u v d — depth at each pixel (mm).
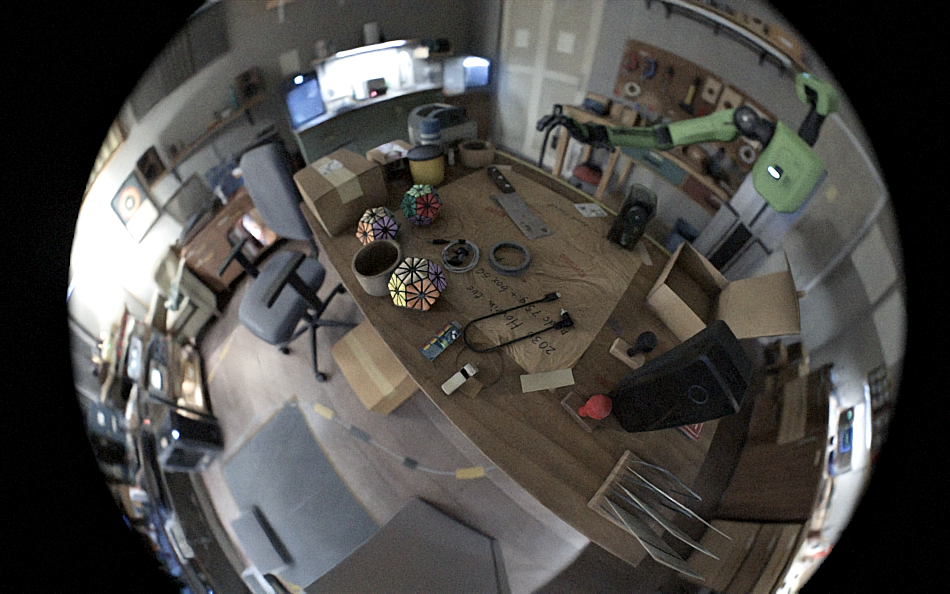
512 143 2399
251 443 810
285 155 496
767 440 628
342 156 439
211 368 972
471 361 320
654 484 220
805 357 750
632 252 448
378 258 394
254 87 564
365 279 324
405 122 1532
